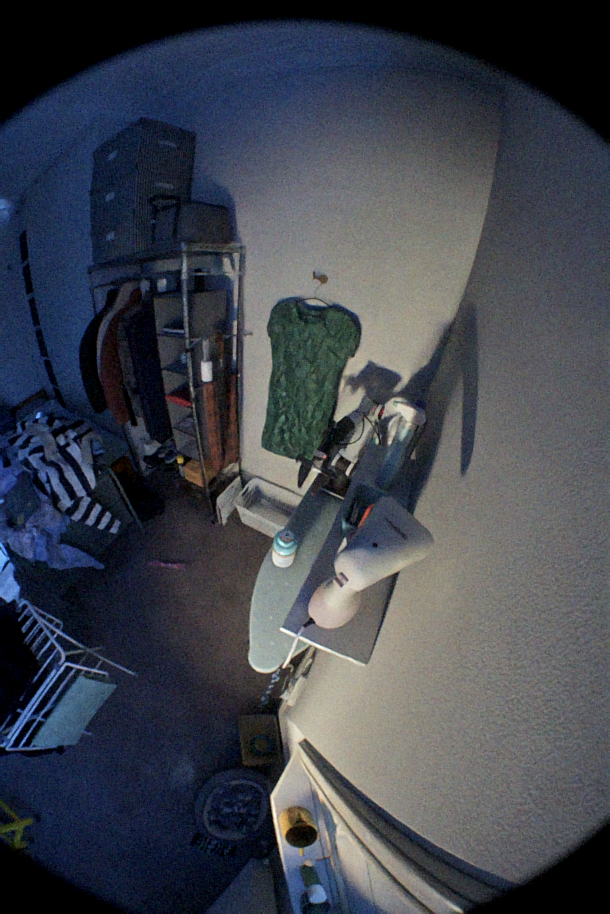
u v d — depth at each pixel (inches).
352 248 33.47
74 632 46.70
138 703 39.61
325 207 29.55
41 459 37.39
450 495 16.48
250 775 30.29
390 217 27.12
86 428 47.94
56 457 39.39
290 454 66.58
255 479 81.77
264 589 33.50
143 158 18.05
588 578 3.49
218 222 30.77
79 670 40.38
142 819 18.23
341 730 12.75
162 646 51.01
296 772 15.94
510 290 12.18
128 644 49.14
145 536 72.00
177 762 31.76
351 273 36.73
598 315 3.86
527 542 6.67
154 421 53.28
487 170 13.71
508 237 12.01
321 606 16.48
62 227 31.20
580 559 4.00
